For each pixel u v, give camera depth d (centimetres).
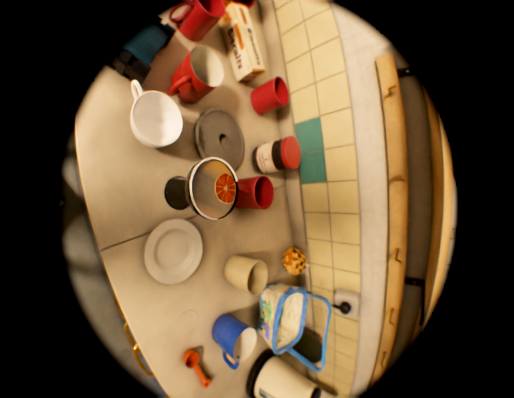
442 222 26.4
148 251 32.6
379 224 51.5
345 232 58.7
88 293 84.0
